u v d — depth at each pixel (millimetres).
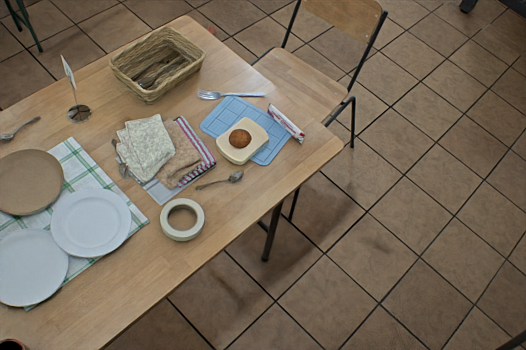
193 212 1305
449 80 2815
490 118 2690
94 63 1556
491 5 3304
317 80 2034
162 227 1256
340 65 2761
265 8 2954
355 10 1858
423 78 2794
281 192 1379
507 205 2373
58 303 1132
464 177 2435
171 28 1582
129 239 1245
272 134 1484
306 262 2075
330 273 2061
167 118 1471
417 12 3134
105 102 1475
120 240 1214
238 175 1376
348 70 2747
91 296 1152
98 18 2730
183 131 1416
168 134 1385
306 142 1486
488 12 3252
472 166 2481
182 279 1205
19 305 1090
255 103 1546
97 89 1499
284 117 1473
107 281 1177
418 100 2689
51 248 1192
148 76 1543
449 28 3086
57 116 1425
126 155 1367
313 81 2028
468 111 2696
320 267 2071
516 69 2957
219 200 1340
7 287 1125
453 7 3222
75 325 1110
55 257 1181
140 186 1333
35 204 1253
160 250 1239
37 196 1266
